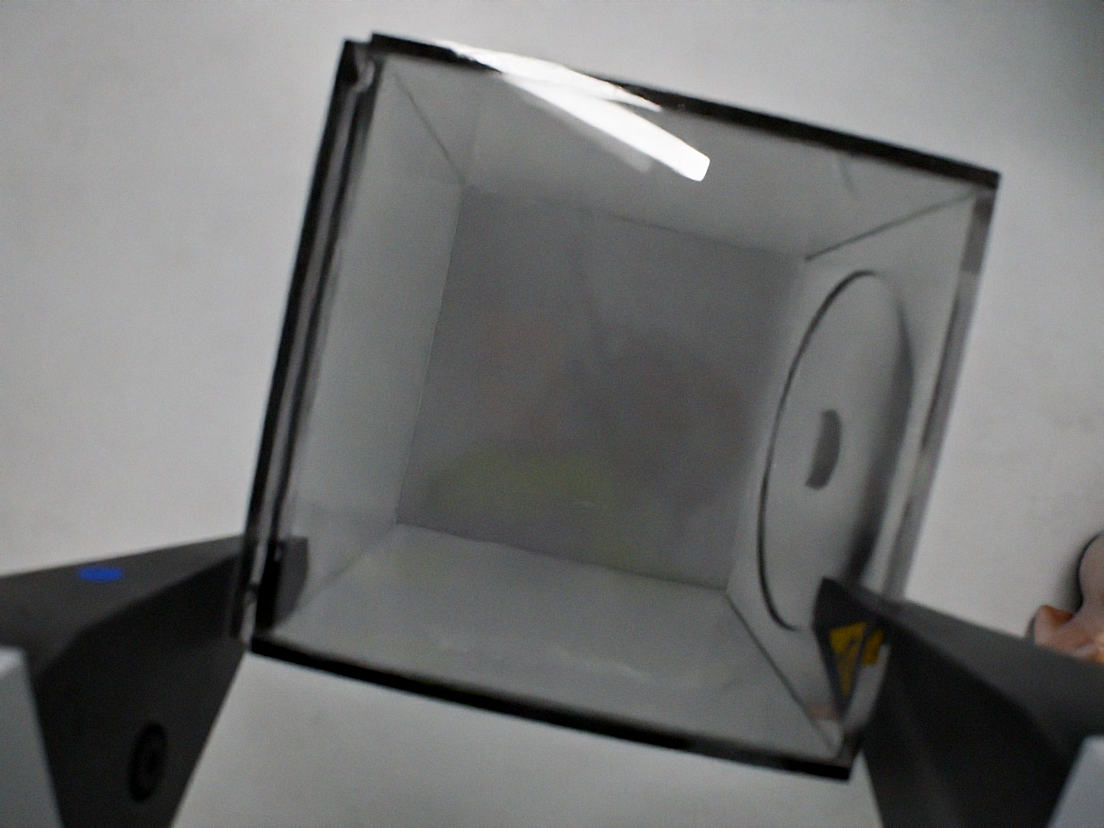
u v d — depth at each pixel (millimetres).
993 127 164
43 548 175
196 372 171
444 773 176
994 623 171
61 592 74
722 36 165
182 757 86
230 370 171
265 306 170
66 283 171
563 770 175
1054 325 167
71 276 171
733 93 165
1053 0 162
